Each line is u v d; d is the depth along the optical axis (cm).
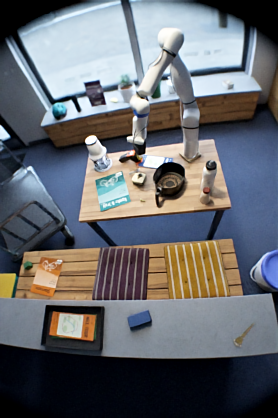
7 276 155.0
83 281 140.2
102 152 133.5
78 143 273.9
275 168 200.8
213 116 230.5
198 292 118.1
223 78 214.3
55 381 150.8
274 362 128.4
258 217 181.4
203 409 124.2
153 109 224.1
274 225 174.8
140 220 204.5
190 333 80.3
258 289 154.5
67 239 211.4
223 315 80.8
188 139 118.9
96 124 242.1
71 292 138.2
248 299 81.5
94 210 130.4
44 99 241.4
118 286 128.6
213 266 122.9
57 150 283.0
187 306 85.4
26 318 96.2
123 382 143.0
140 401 134.7
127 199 128.6
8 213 206.7
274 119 232.1
